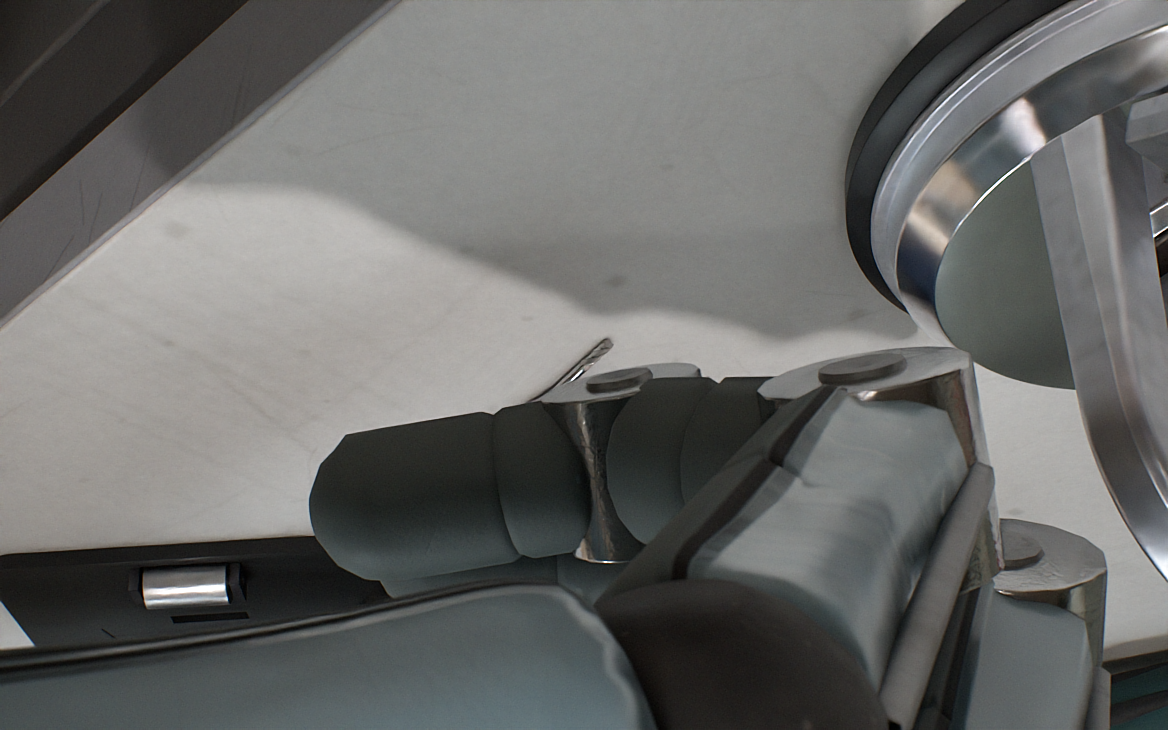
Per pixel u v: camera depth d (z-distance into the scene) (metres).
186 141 0.257
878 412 0.097
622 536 0.123
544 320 0.300
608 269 0.287
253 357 0.304
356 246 0.275
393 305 0.292
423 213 0.268
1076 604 0.115
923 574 0.082
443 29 0.230
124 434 0.326
